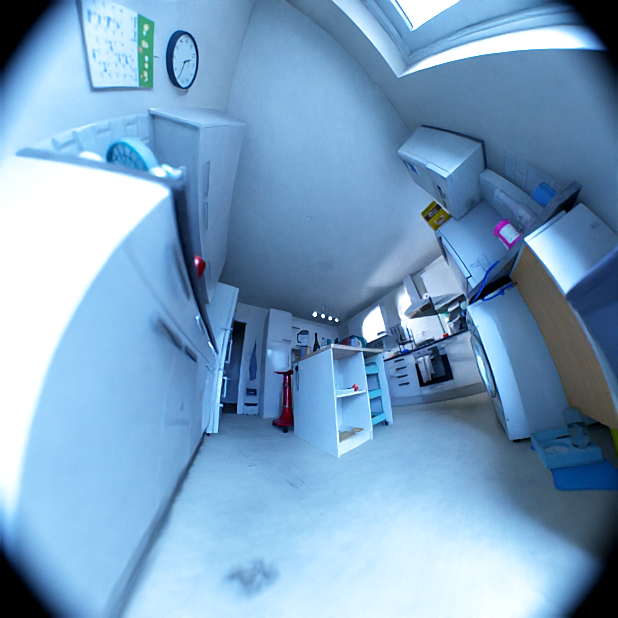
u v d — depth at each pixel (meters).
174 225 0.231
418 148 0.652
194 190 0.587
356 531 0.248
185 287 0.337
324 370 1.263
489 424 0.480
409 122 0.702
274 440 1.241
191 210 0.681
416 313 2.536
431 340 2.049
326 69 0.505
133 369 0.158
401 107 0.611
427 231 1.851
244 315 3.408
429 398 1.701
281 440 1.253
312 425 1.220
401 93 0.477
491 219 0.480
